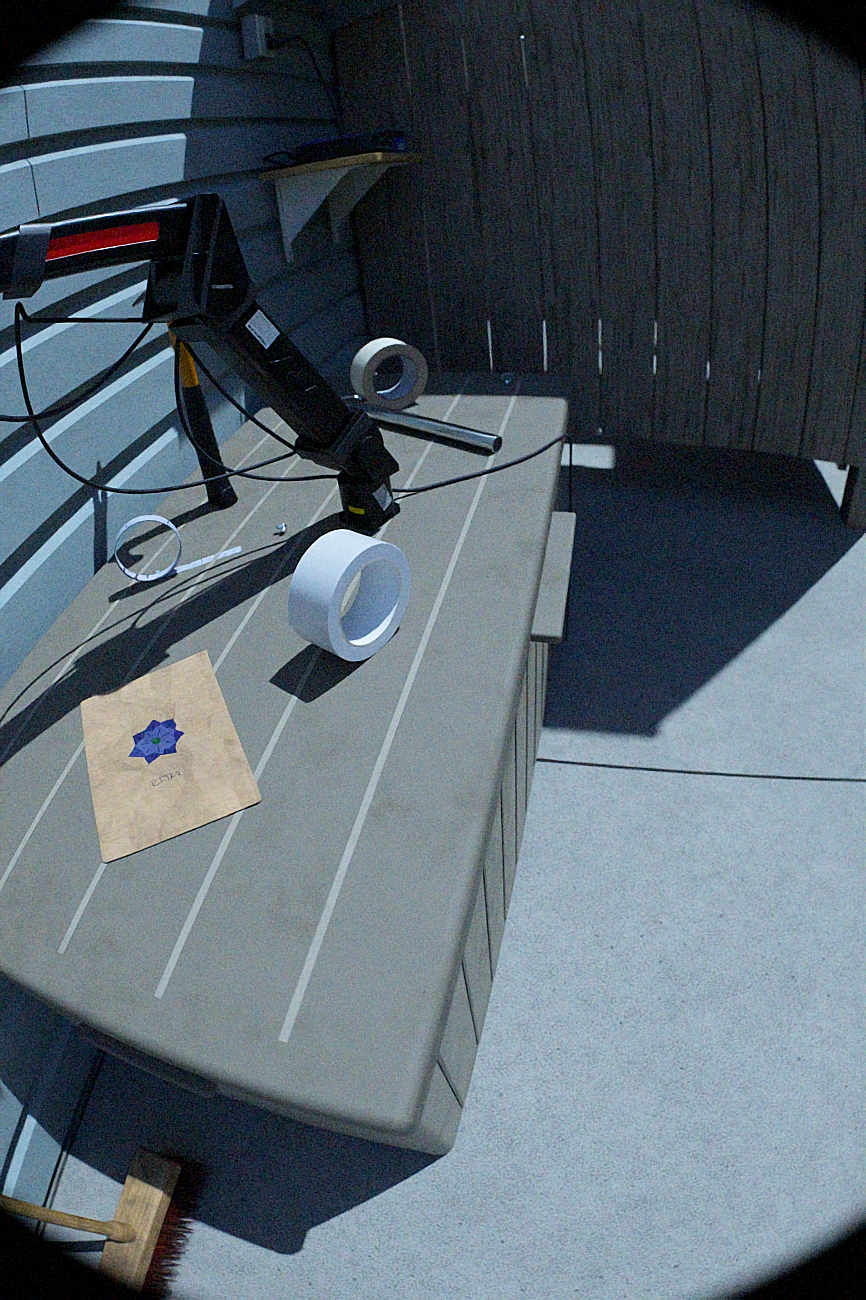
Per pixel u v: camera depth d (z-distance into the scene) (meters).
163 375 0.899
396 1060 0.336
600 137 1.175
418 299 1.581
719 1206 0.552
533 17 0.960
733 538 1.688
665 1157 0.635
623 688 1.316
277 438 0.681
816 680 1.271
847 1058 0.680
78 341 0.699
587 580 1.593
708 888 0.962
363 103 1.207
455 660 0.595
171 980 0.378
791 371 1.458
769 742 1.168
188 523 0.839
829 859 0.956
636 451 2.110
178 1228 0.538
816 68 0.840
